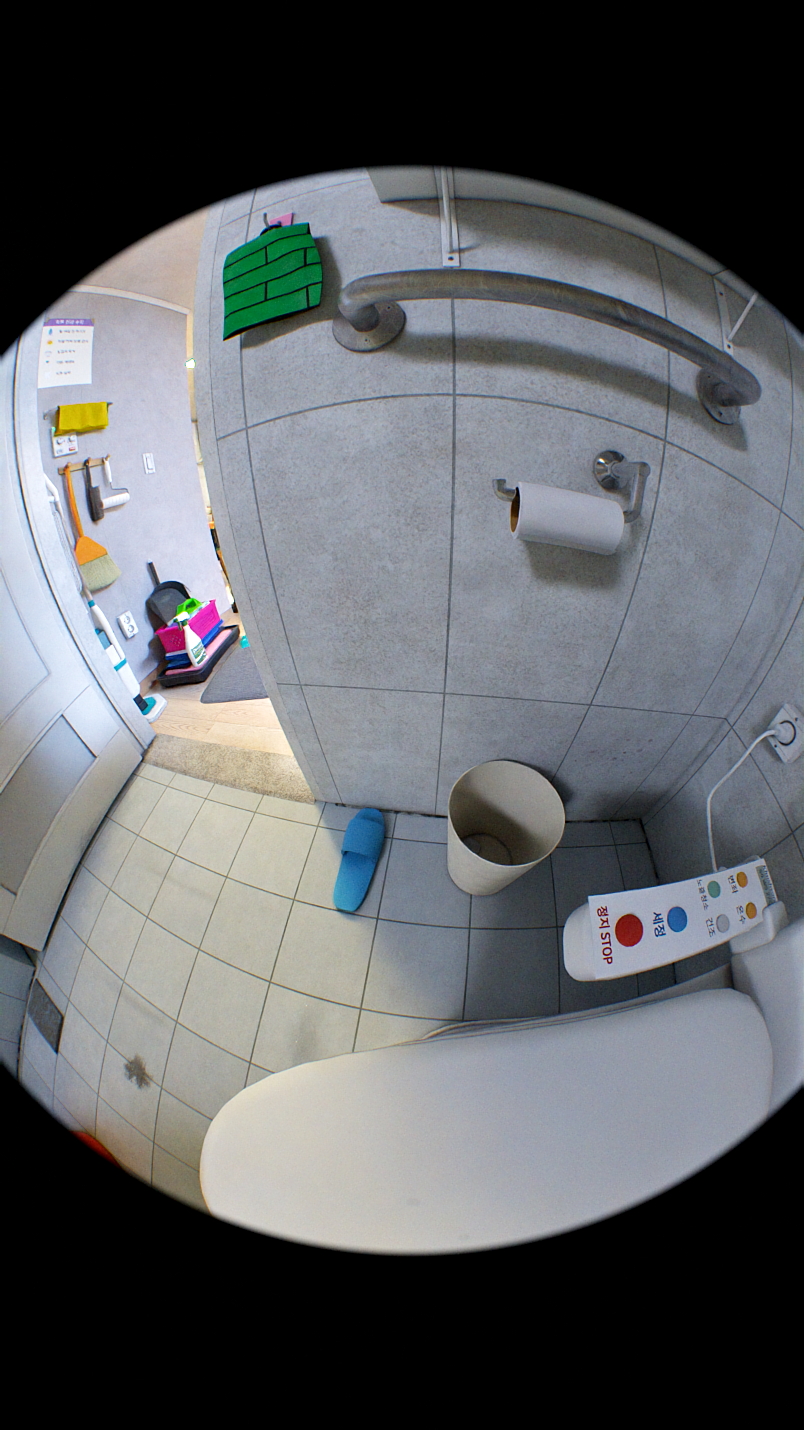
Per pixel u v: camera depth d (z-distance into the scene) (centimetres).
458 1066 9.4
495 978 42.5
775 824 23.2
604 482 22.0
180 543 122.7
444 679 44.2
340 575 35.1
